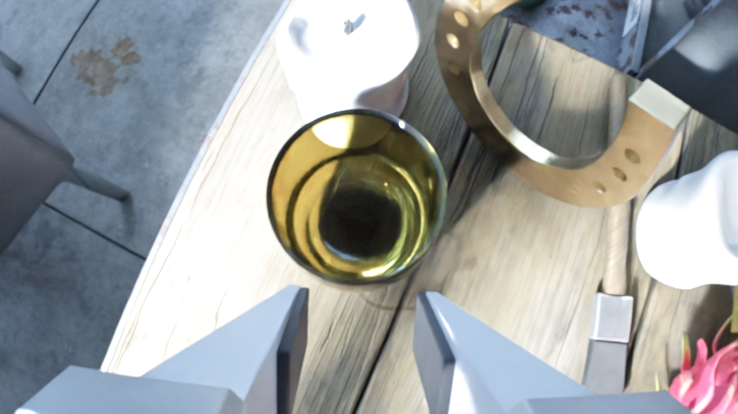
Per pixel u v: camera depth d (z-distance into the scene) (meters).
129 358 0.260
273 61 0.301
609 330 0.258
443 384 0.069
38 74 1.270
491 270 0.276
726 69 0.365
